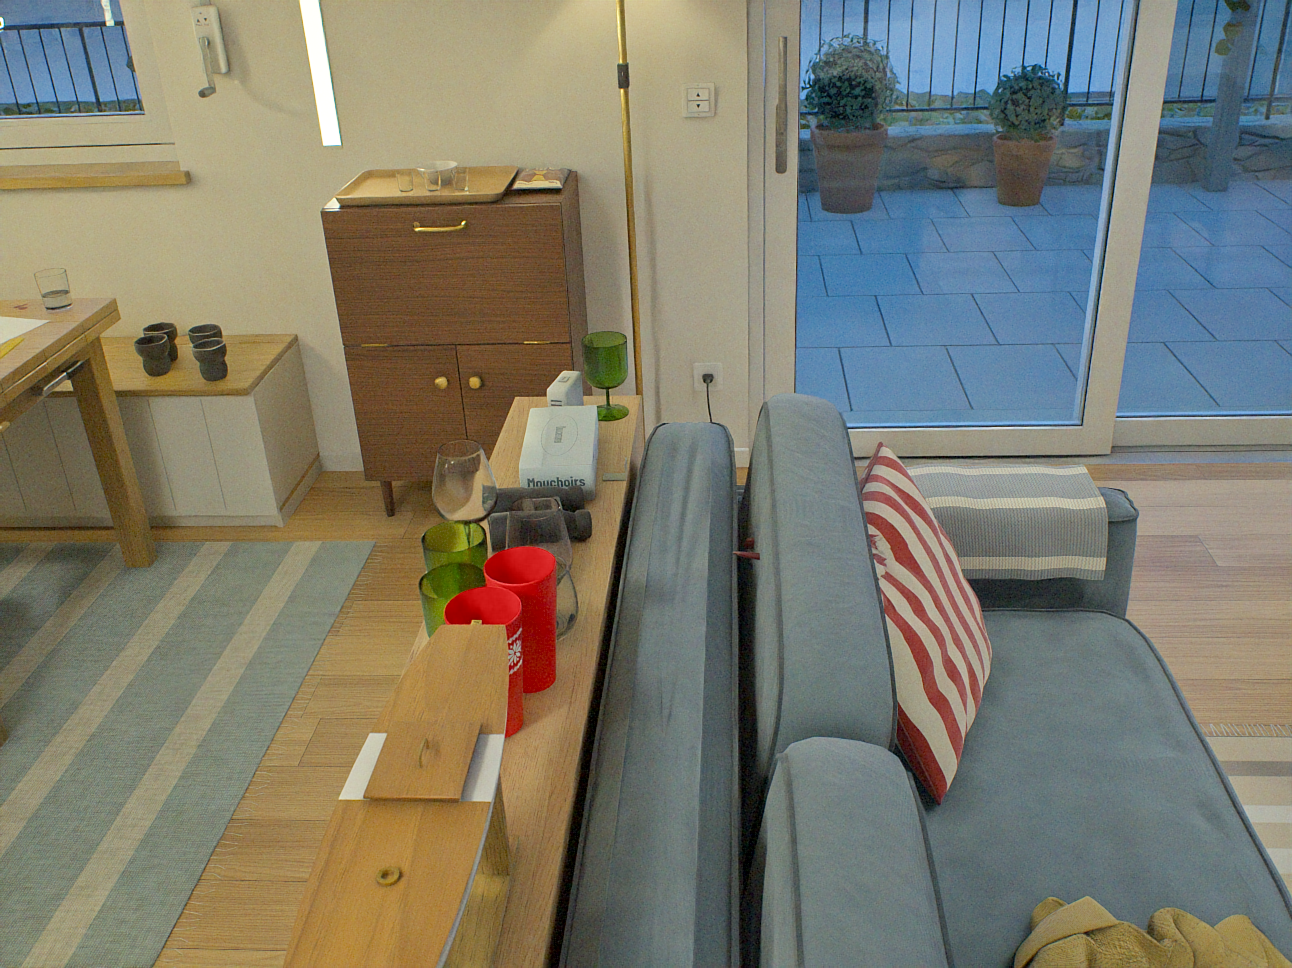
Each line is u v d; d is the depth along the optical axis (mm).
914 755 1721
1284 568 3049
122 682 2821
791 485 1688
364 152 3332
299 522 3497
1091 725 1886
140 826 2385
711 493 1813
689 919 1077
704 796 1236
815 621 1388
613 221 3375
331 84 3249
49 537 3482
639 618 1532
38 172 3444
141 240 3494
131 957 2093
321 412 3712
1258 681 2646
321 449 3772
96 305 2977
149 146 3496
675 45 3148
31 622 3071
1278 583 2989
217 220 3450
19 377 2622
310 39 3198
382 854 960
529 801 1251
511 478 1918
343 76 3241
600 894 1127
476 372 3221
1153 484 3477
